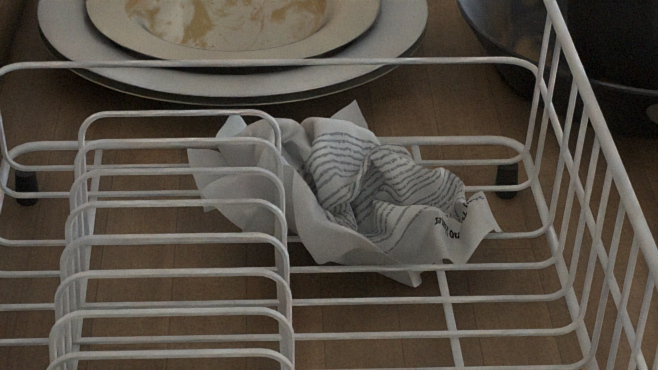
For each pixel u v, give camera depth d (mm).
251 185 923
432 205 938
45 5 1158
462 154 1047
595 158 832
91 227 931
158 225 972
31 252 946
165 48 1100
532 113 978
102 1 1159
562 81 1038
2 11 1119
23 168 979
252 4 1187
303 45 1108
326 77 1075
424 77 1136
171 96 1062
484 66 1151
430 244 905
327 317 895
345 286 921
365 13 1148
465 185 1015
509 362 863
